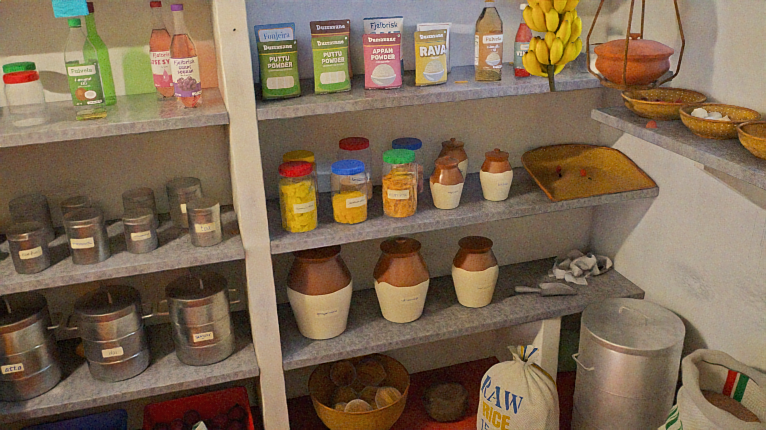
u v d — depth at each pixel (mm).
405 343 2332
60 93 2092
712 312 2243
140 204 2123
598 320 2291
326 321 2286
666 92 2198
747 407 1928
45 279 1882
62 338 2373
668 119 2042
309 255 2232
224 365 2204
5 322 1959
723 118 1897
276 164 2384
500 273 2758
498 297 2574
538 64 1816
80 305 2084
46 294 2302
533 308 2490
